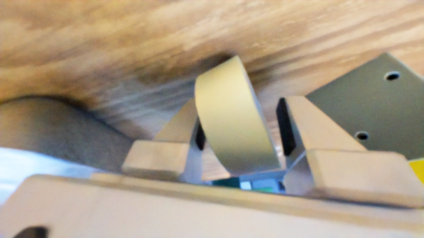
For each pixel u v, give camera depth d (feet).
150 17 0.184
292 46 0.234
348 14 0.200
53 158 0.222
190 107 0.215
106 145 0.331
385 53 0.255
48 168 0.588
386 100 0.238
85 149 0.277
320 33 0.220
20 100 0.250
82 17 0.178
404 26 0.221
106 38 0.201
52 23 0.181
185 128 0.182
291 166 0.172
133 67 0.243
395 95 0.232
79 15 0.176
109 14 0.178
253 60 0.250
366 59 0.268
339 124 0.275
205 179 1.127
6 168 0.550
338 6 0.191
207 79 0.184
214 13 0.186
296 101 0.191
